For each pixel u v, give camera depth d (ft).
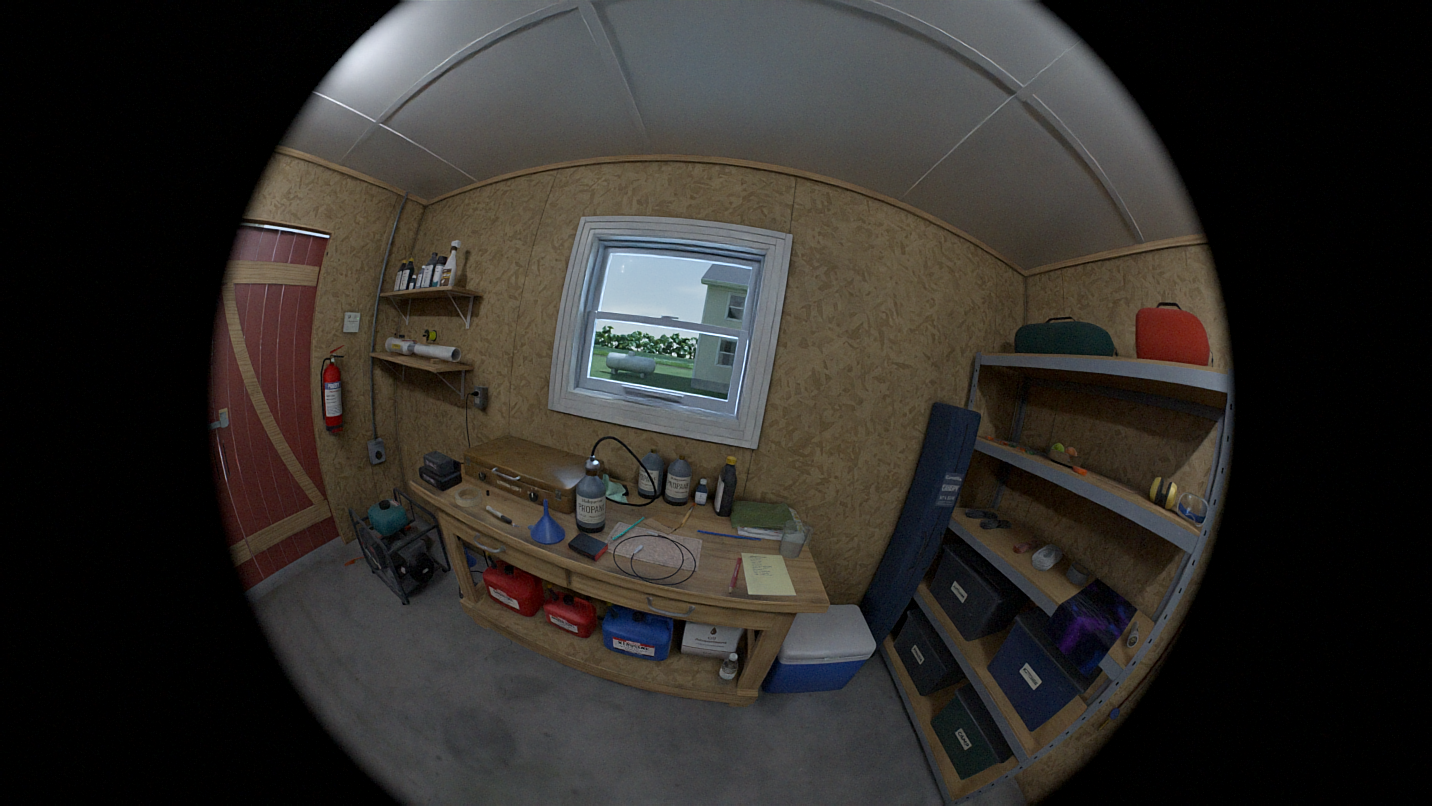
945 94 1.160
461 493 2.534
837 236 3.616
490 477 2.969
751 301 4.113
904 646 3.529
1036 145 0.964
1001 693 1.198
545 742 1.579
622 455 4.162
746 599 2.246
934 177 2.525
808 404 3.960
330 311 1.942
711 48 1.417
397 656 1.373
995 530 3.001
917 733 1.849
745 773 1.738
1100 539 1.339
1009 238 2.830
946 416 3.424
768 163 3.441
